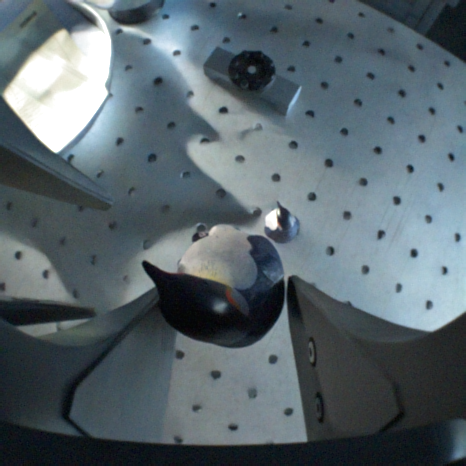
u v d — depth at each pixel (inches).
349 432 2.73
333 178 19.64
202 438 18.18
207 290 3.77
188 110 20.35
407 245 19.09
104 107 20.55
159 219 19.65
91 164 20.14
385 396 2.10
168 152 20.08
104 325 3.19
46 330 19.10
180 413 18.38
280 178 19.72
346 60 20.49
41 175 4.15
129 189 20.09
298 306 4.66
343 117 20.05
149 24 21.17
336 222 19.36
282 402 18.31
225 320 3.82
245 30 20.90
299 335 4.66
